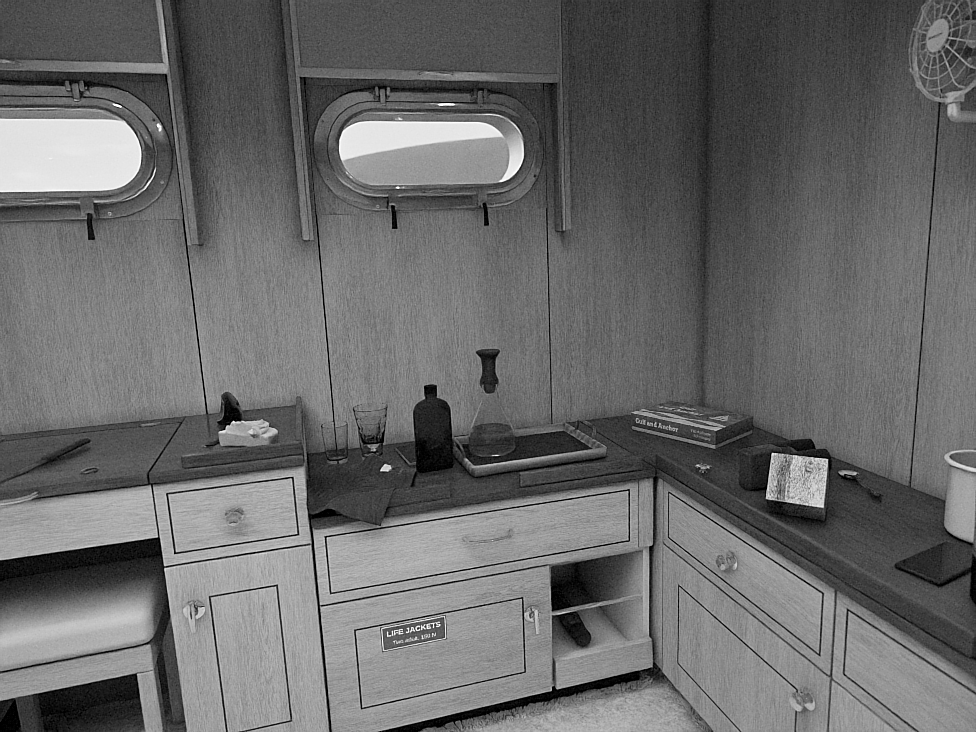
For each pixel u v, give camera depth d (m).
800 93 1.611
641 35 1.877
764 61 1.721
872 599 0.992
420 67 1.657
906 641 0.951
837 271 1.549
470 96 1.767
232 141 1.634
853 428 1.545
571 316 1.959
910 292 1.368
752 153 1.797
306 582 1.403
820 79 1.547
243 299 1.700
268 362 1.743
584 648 1.755
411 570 1.464
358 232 1.752
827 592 1.093
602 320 1.988
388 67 1.636
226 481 1.323
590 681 1.644
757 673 1.294
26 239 1.548
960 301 1.266
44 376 1.604
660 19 1.885
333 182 1.708
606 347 2.007
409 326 1.830
